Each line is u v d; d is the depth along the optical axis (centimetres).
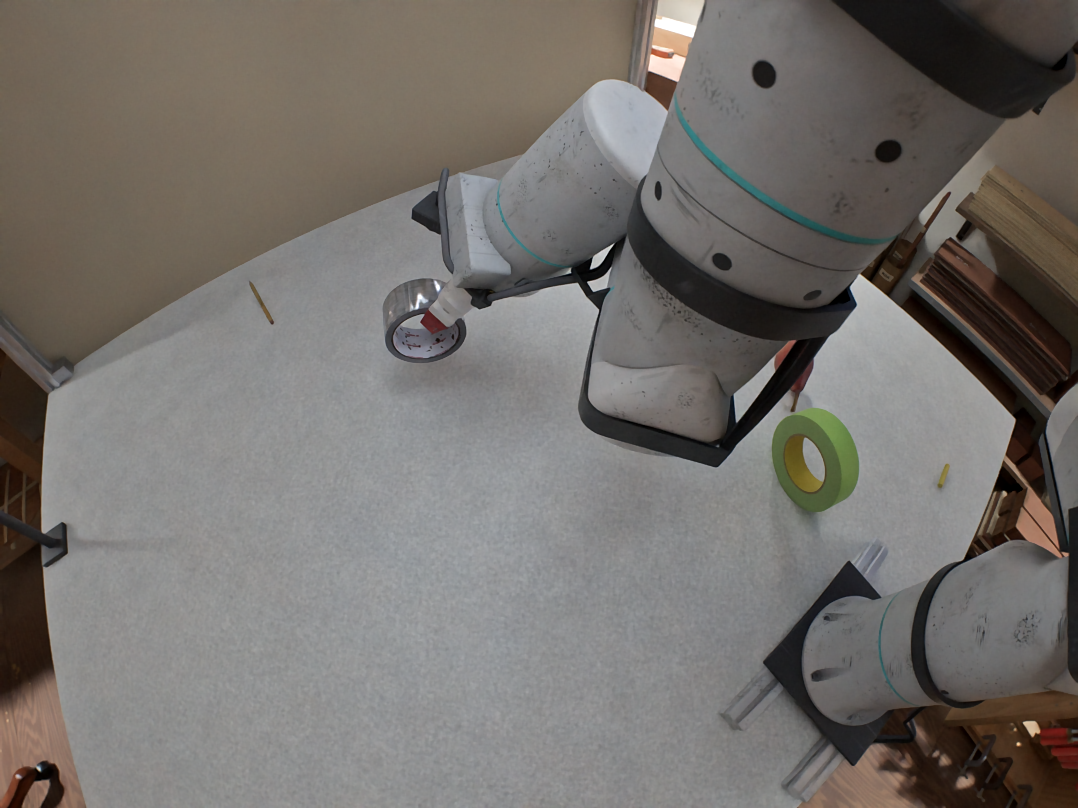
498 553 53.4
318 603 48.5
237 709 39.8
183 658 42.1
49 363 63.1
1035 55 5.0
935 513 55.8
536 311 76.3
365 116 79.2
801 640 43.7
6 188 40.2
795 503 57.4
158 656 41.6
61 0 29.7
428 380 67.7
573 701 43.8
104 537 49.5
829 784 84.6
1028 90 5.5
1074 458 17.7
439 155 97.0
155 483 55.5
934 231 118.4
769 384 24.1
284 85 64.3
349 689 43.1
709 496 58.1
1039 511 91.1
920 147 8.4
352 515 55.3
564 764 39.7
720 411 25.5
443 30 73.8
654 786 38.0
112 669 39.2
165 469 56.9
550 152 27.2
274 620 46.7
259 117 65.7
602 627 48.6
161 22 42.3
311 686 42.8
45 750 70.9
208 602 46.8
